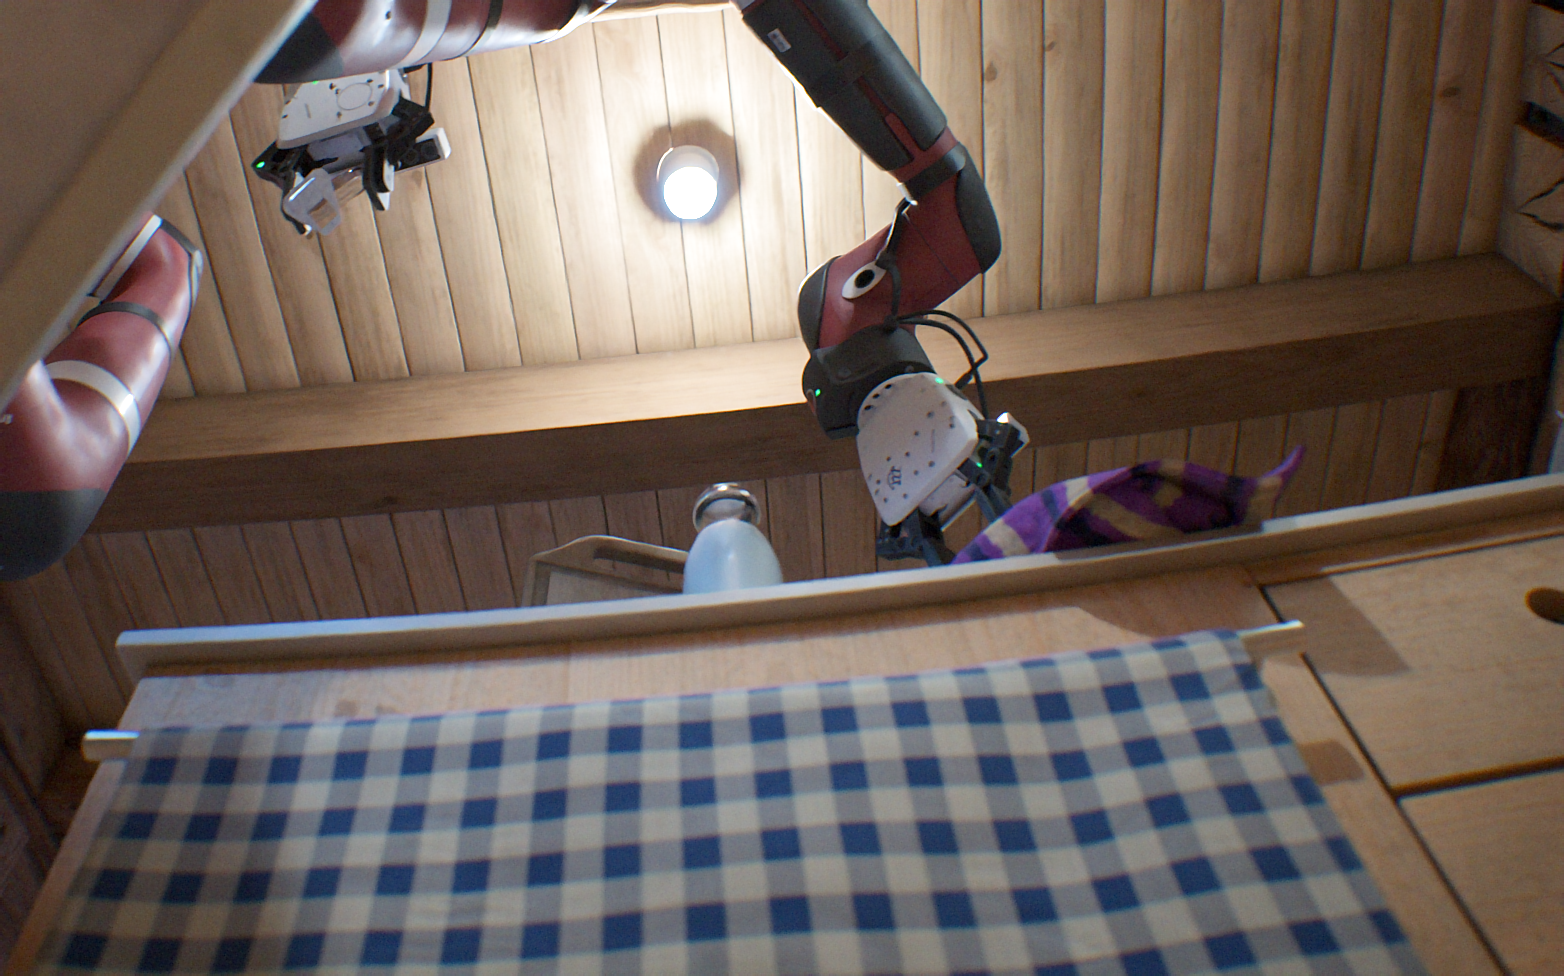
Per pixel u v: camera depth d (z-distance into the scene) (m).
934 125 1.010
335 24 0.683
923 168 1.014
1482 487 0.592
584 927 0.404
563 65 1.824
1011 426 0.854
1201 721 0.448
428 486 1.897
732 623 0.612
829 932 0.386
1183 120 1.848
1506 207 1.892
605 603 0.619
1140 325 1.893
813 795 0.440
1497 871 0.410
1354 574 0.572
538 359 2.030
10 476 0.804
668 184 1.811
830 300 1.043
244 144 1.879
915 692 0.484
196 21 0.358
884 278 1.020
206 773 0.490
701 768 0.463
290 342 2.023
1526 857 0.413
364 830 0.454
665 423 1.844
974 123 1.855
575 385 1.955
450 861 0.437
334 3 0.671
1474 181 1.883
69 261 0.391
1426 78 1.812
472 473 1.886
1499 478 1.939
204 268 1.968
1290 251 1.939
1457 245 1.936
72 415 0.894
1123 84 1.825
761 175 1.893
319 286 1.979
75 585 2.252
